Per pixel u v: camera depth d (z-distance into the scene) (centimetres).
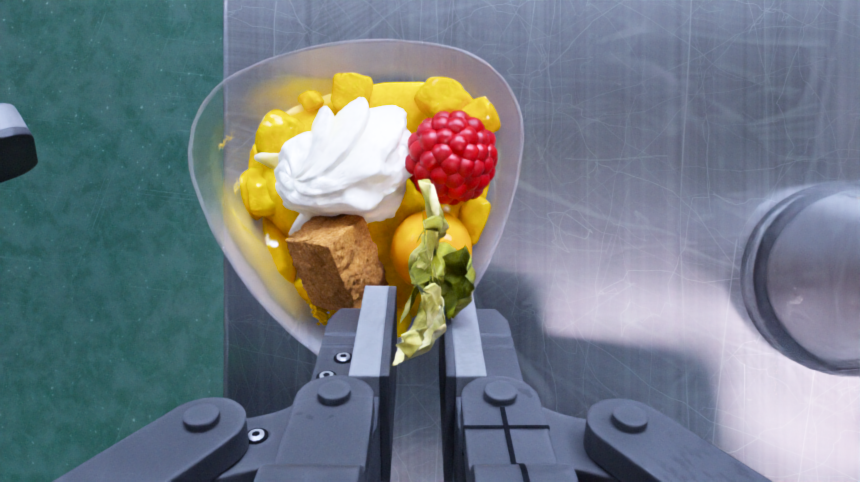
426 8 21.3
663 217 20.9
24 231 109.1
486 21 21.2
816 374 20.6
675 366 20.8
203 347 107.5
